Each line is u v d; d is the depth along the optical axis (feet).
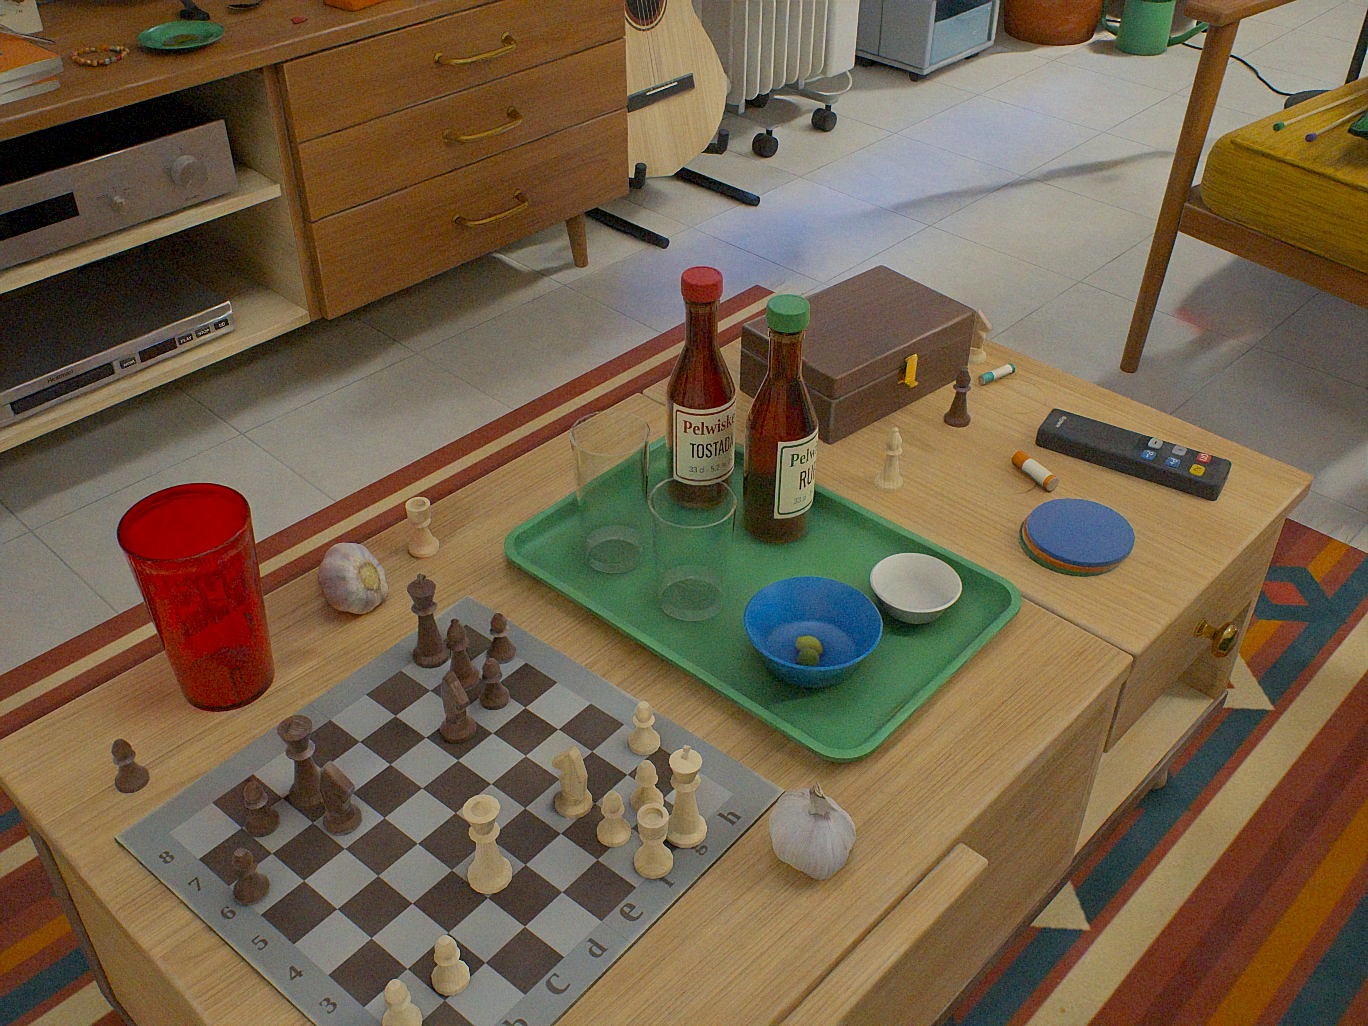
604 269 8.101
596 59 7.219
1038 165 9.352
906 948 2.779
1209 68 6.200
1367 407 6.914
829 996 2.683
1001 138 9.735
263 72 5.904
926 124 9.943
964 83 10.623
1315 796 4.848
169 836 2.942
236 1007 2.628
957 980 3.638
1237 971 4.277
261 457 6.533
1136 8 10.976
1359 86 6.682
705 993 2.655
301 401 6.931
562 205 7.500
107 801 3.036
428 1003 2.621
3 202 5.371
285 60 5.886
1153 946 4.349
